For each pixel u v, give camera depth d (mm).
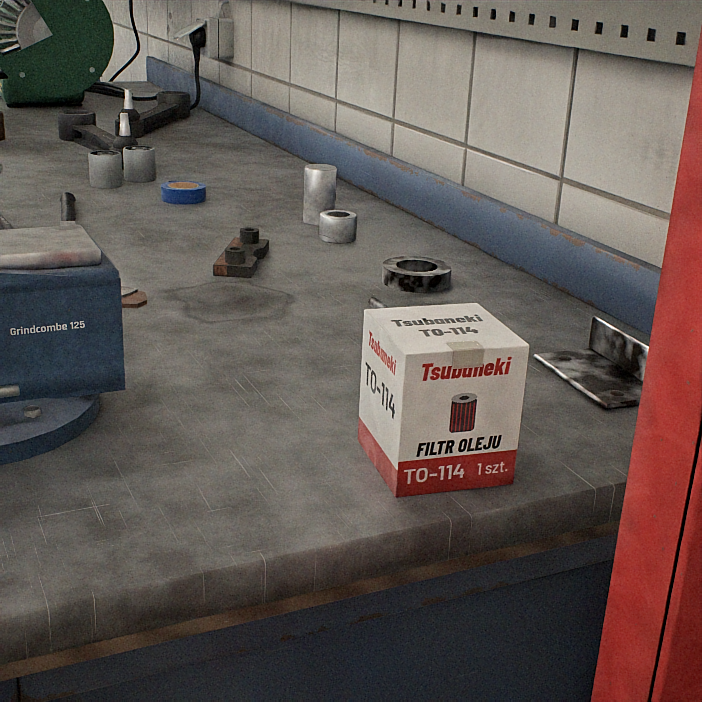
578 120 1045
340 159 1504
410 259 1066
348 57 1526
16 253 660
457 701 792
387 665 745
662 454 431
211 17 2000
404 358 596
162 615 543
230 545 572
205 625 559
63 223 1148
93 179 1389
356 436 709
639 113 961
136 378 787
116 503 610
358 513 611
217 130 1873
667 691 452
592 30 978
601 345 860
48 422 668
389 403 628
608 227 1022
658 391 428
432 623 749
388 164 1364
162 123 1883
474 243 1187
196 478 643
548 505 639
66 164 1528
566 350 886
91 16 1914
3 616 504
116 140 1501
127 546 567
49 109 2016
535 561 704
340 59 1552
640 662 461
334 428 719
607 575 815
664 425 427
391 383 622
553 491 648
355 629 719
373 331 650
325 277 1053
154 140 1748
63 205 1228
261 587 565
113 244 1133
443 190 1239
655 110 941
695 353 406
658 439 432
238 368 814
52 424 669
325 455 680
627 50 936
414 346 606
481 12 1149
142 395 757
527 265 1093
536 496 641
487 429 631
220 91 1983
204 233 1194
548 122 1092
